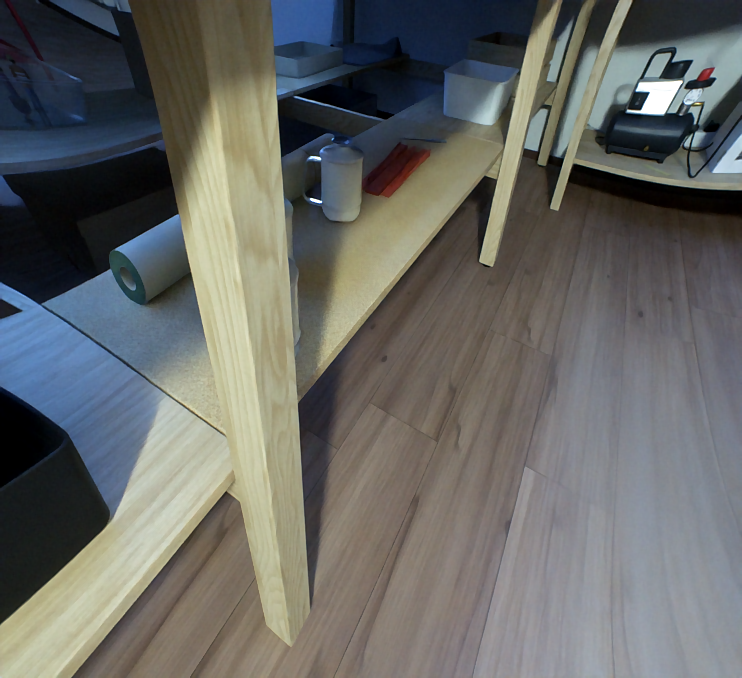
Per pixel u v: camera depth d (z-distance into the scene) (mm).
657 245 1679
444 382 1052
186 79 215
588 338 1220
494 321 1248
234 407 358
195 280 298
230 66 214
